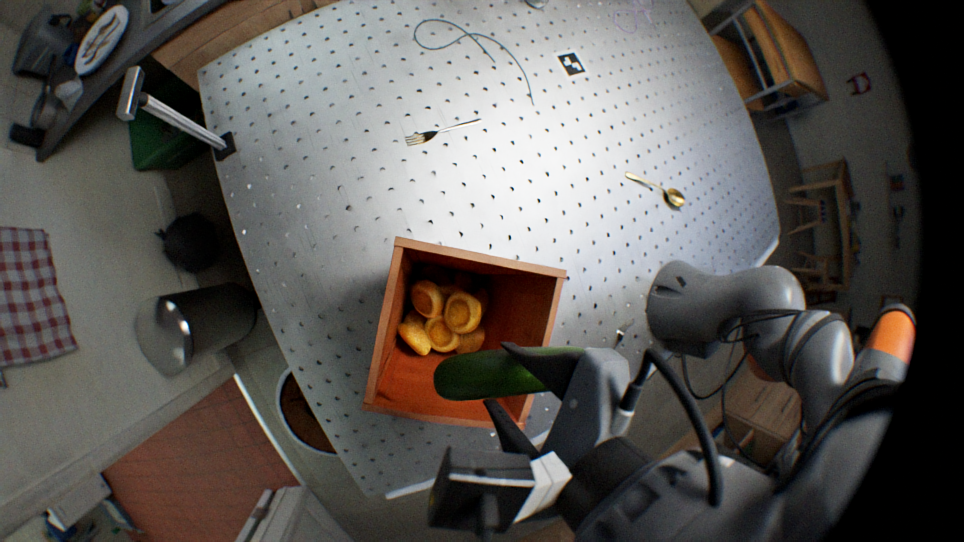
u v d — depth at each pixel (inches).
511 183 27.75
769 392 39.85
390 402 15.80
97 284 31.94
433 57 28.19
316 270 27.46
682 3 28.96
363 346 27.22
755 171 27.97
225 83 28.13
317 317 27.31
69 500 33.16
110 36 22.64
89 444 18.69
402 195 27.69
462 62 28.17
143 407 30.91
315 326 27.28
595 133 27.95
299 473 56.62
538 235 27.58
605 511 3.12
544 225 27.62
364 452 26.82
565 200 27.70
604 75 28.22
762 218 27.71
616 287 27.41
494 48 28.25
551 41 28.33
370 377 15.34
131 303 37.99
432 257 19.18
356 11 28.41
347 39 28.27
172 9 23.57
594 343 27.21
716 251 27.53
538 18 28.44
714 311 18.81
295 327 27.27
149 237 48.24
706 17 61.48
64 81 23.42
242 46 28.29
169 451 56.44
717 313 18.50
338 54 28.20
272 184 27.73
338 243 27.54
